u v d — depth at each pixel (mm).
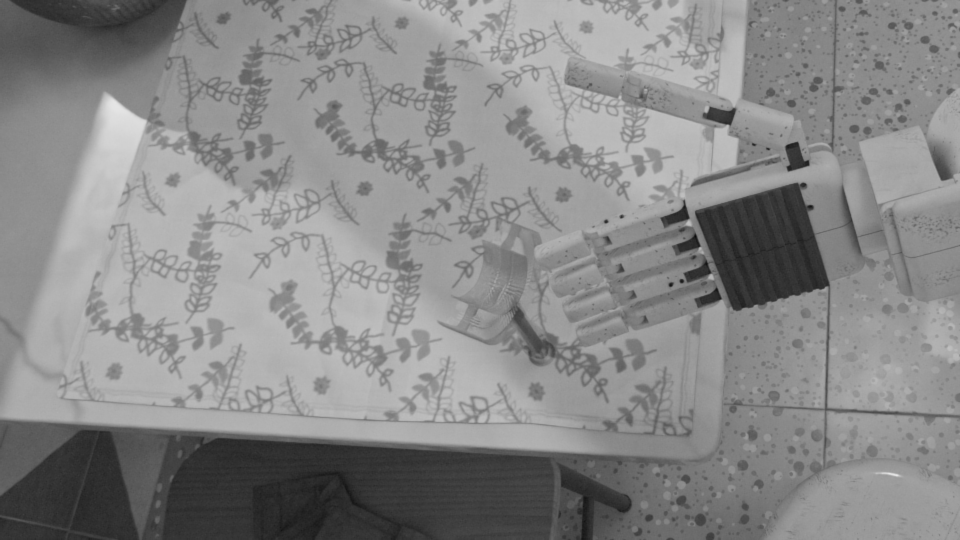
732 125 513
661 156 767
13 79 829
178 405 712
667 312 581
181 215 770
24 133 808
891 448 1411
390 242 751
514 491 966
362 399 705
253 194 774
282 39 829
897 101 1625
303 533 956
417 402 703
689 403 692
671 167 763
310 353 721
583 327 583
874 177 514
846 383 1451
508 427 693
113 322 739
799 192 525
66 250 765
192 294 744
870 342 1472
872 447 1413
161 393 716
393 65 813
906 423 1424
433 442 692
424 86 803
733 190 532
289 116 799
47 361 731
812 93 1640
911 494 1013
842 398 1443
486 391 703
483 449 693
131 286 750
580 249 548
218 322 734
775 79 1654
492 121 787
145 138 799
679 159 765
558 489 968
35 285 755
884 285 1505
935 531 998
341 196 769
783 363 1468
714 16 813
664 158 766
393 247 749
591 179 763
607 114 784
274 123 798
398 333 723
